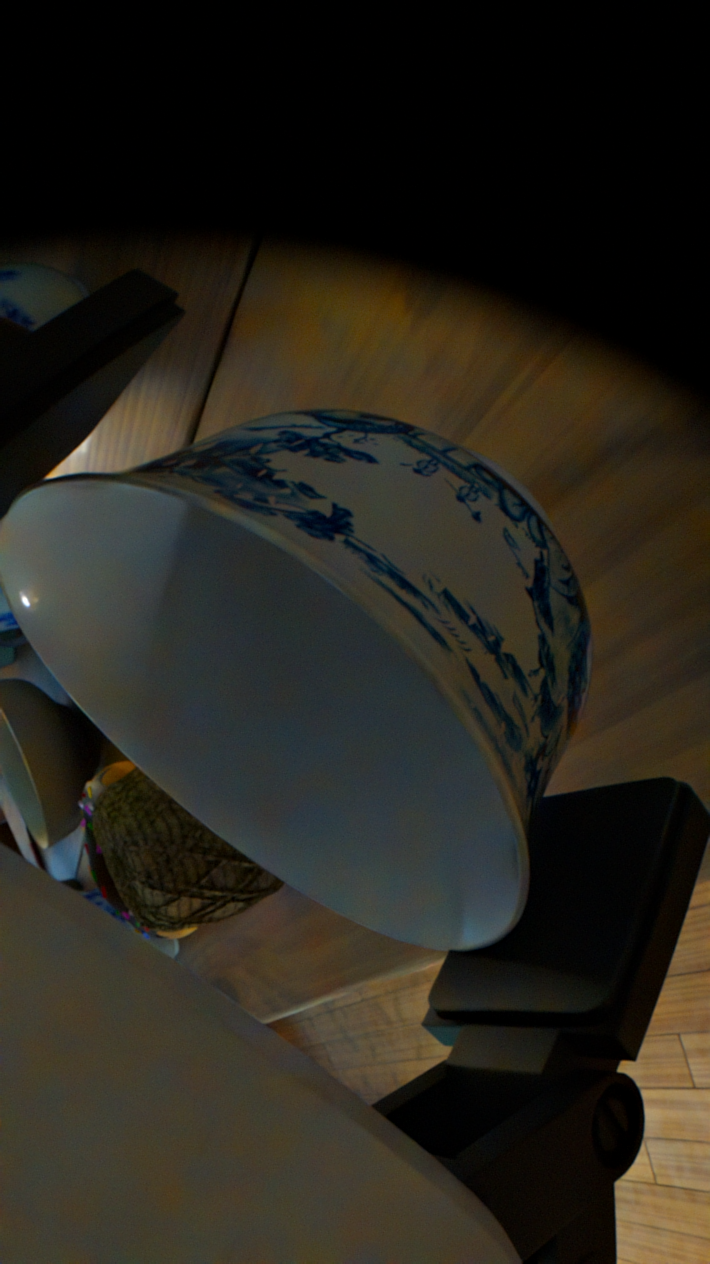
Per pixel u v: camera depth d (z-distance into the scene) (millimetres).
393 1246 68
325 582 110
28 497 69
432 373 101
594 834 93
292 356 127
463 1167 82
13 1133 53
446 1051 1830
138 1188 57
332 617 115
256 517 56
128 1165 56
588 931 88
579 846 95
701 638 96
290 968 362
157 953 61
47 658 111
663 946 84
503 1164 82
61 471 284
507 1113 96
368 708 121
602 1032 84
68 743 462
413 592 61
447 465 62
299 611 115
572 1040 89
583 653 76
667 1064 1133
